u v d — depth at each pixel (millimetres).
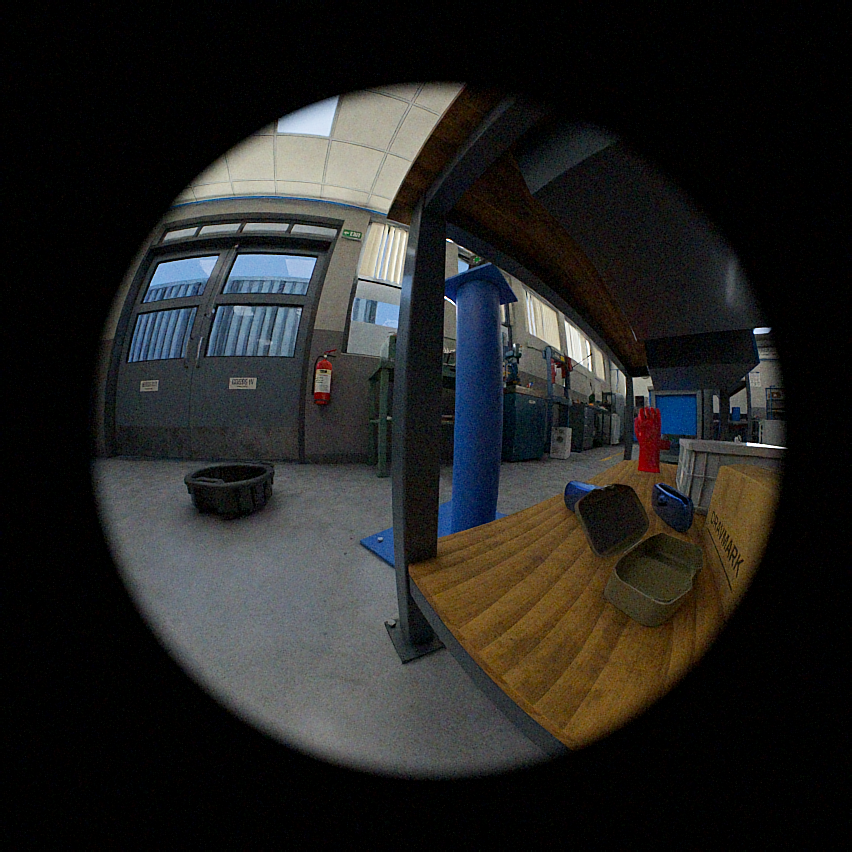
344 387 1786
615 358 733
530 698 57
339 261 1604
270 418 1554
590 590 152
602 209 100
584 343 4535
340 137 550
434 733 84
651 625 73
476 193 208
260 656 137
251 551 405
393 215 262
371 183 1213
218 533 416
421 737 78
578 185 84
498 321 561
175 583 158
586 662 72
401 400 233
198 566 249
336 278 1622
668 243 90
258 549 426
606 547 179
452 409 2383
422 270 223
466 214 260
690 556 115
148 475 537
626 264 164
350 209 1525
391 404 2025
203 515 471
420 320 227
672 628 57
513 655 98
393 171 1088
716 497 134
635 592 101
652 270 147
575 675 64
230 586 252
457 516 589
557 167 77
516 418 2102
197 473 547
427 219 218
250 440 1456
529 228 270
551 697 53
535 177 102
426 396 236
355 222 1595
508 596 171
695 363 354
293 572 384
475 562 239
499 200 216
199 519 436
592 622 109
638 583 125
